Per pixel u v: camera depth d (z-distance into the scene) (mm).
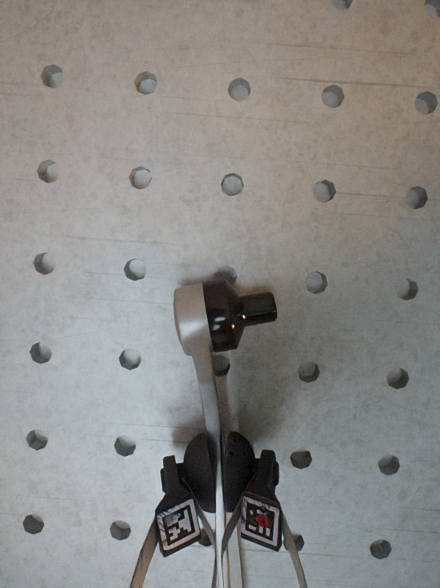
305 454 294
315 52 263
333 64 264
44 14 263
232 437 249
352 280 273
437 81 264
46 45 264
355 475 282
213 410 255
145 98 266
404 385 279
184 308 239
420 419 279
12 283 274
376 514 284
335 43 263
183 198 270
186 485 241
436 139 267
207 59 264
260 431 280
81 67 265
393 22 262
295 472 282
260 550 286
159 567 287
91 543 286
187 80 265
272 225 271
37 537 286
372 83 265
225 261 273
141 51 264
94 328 276
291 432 280
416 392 278
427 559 286
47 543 287
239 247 272
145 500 284
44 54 264
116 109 267
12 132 268
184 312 239
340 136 267
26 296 275
